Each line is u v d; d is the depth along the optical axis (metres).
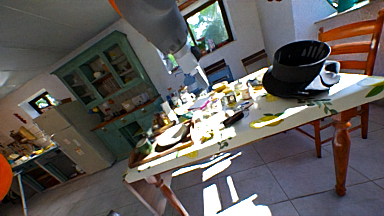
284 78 0.547
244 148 1.428
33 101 2.930
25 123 2.903
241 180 1.116
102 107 2.702
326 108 0.462
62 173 2.787
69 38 1.919
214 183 1.210
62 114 2.151
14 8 1.169
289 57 0.623
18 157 3.047
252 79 1.069
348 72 1.301
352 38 1.157
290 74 0.515
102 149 2.567
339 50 0.900
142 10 0.224
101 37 2.185
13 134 2.966
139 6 0.216
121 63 2.327
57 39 1.817
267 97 0.684
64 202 2.196
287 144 1.226
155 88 2.491
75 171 3.152
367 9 0.993
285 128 0.500
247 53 2.226
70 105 2.325
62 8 1.401
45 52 1.946
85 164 2.575
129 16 0.241
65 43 1.984
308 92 0.492
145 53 2.269
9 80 2.194
